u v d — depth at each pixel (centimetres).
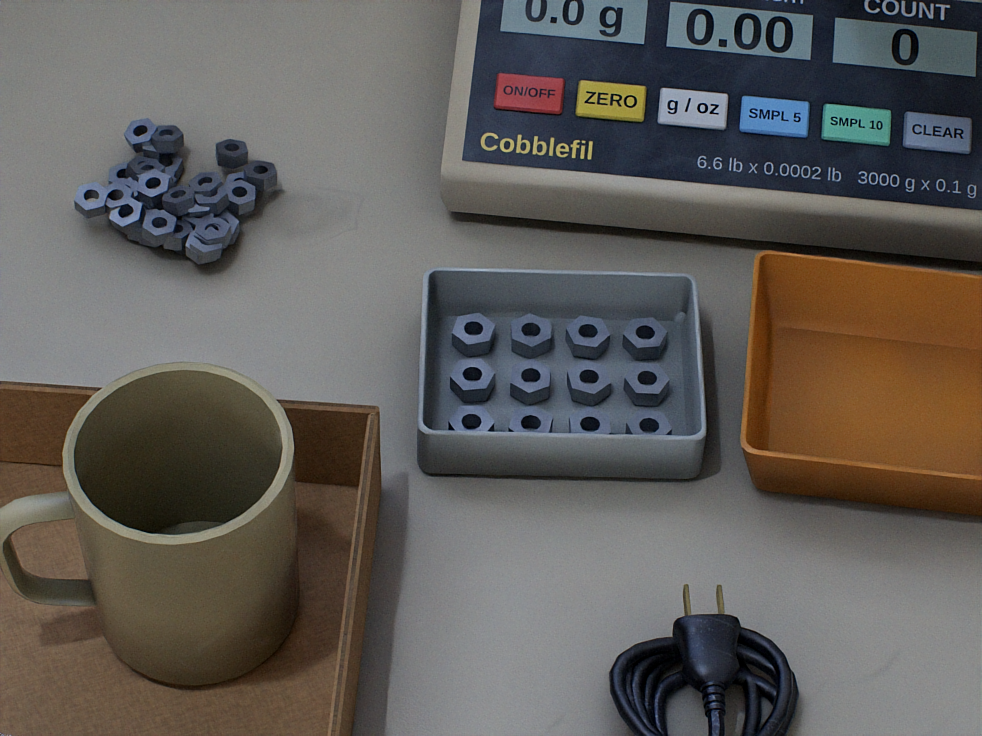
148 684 85.1
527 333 96.9
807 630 88.0
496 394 94.9
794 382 95.8
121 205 99.5
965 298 96.3
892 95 100.3
